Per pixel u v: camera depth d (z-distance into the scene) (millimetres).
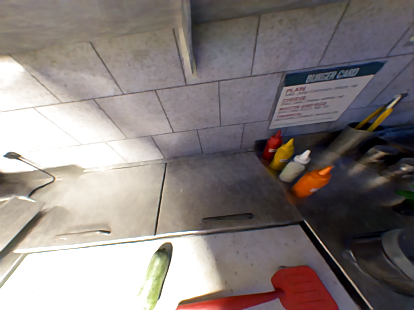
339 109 528
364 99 505
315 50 362
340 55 378
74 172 705
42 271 377
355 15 312
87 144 570
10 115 437
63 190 639
